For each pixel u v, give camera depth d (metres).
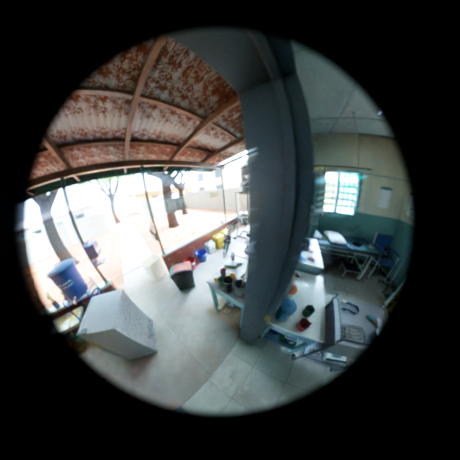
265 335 0.745
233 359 0.625
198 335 0.919
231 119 1.121
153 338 0.755
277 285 0.337
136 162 1.258
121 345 0.401
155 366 0.475
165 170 2.133
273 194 0.263
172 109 0.707
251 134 0.238
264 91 0.159
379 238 0.786
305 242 0.242
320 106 0.592
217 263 2.350
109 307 0.527
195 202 9.755
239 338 0.857
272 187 0.258
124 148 0.955
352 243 1.109
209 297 1.506
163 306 1.309
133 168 1.579
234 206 7.044
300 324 0.467
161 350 0.675
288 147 0.187
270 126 0.198
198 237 2.547
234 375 0.457
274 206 0.272
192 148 1.687
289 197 0.228
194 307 1.331
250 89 0.174
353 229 1.261
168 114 0.786
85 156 0.667
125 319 0.557
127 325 0.531
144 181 1.435
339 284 1.082
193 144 1.623
